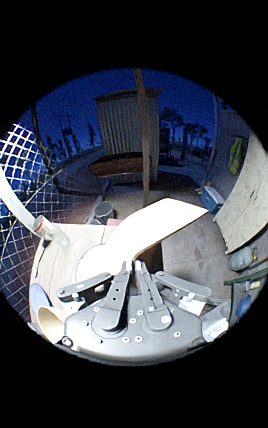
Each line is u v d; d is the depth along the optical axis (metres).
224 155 0.644
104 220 1.162
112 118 0.798
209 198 1.143
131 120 0.842
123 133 1.065
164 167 2.692
